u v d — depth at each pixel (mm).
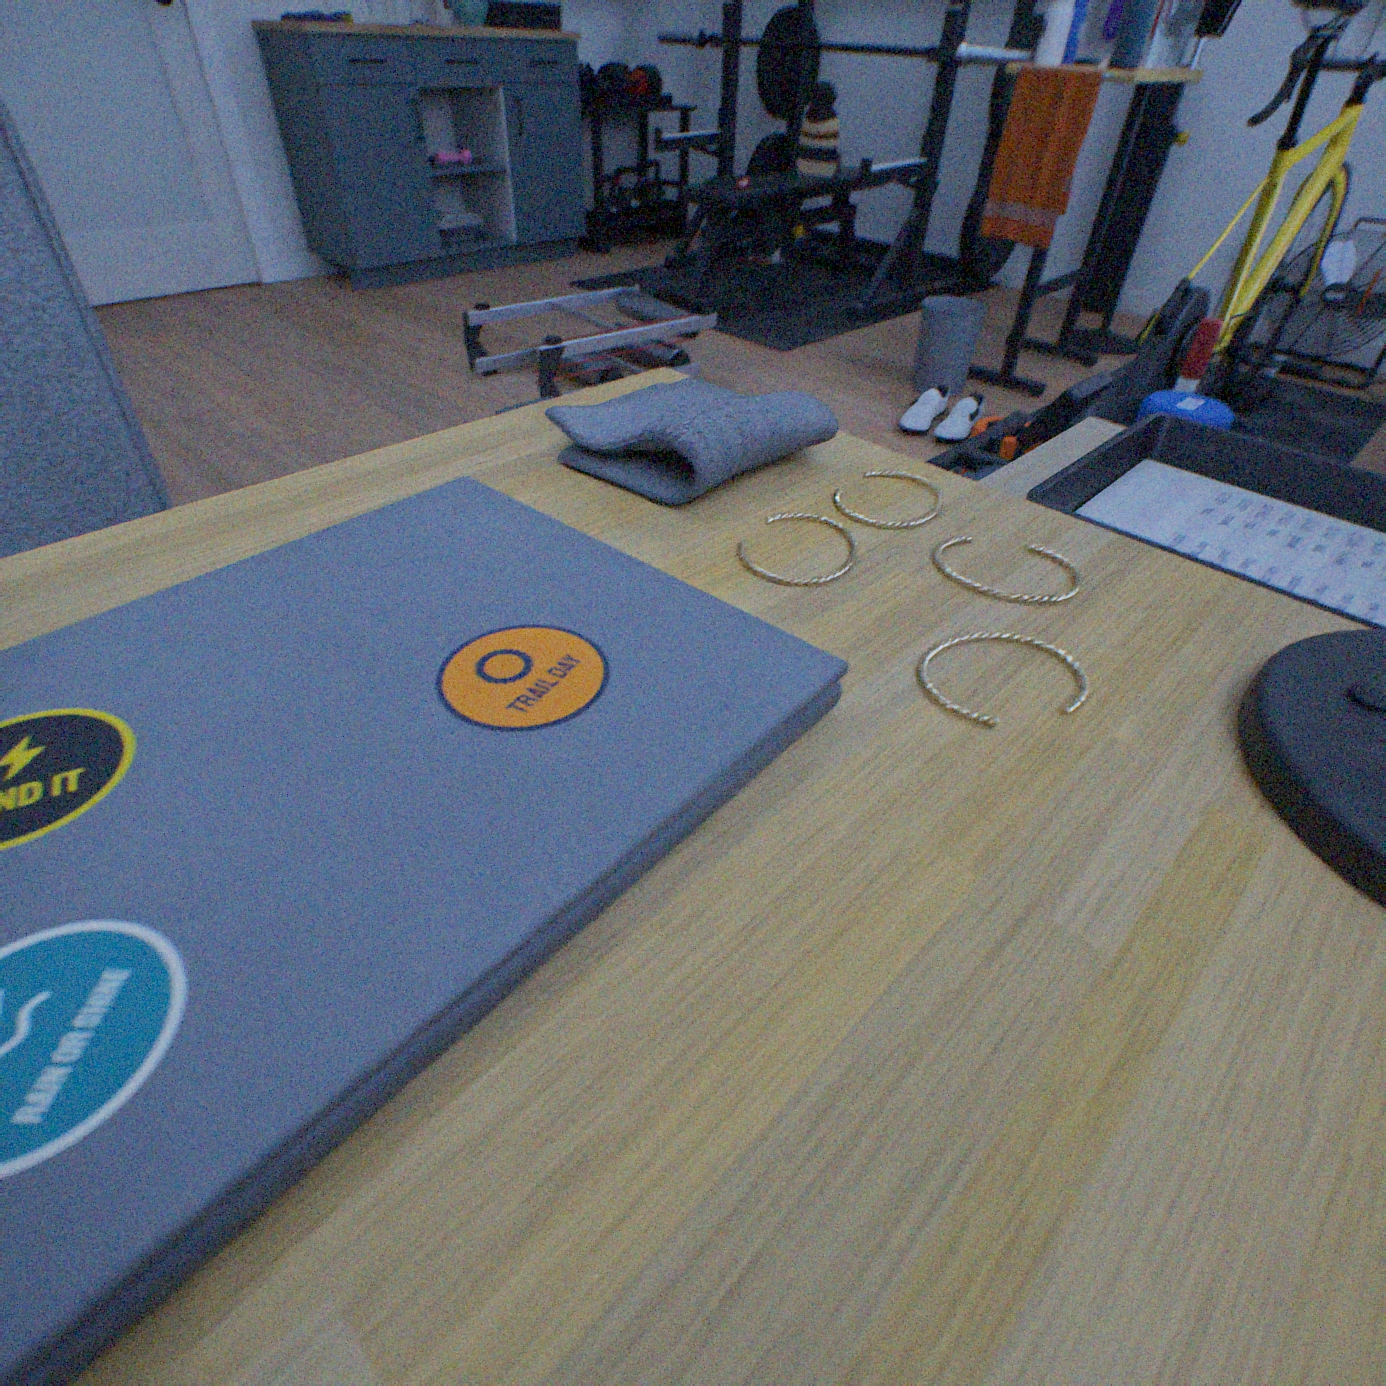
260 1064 171
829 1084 195
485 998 196
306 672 273
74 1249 144
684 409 410
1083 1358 156
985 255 3654
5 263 609
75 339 656
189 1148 158
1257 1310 163
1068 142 2268
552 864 215
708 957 220
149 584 350
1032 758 286
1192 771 284
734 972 217
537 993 210
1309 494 637
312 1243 166
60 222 2954
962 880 244
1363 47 2811
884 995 214
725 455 407
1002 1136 187
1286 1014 213
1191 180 3309
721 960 220
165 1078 168
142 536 381
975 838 257
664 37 3699
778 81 3953
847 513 422
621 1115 188
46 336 642
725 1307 160
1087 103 2194
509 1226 169
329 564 326
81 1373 148
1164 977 221
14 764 235
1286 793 264
